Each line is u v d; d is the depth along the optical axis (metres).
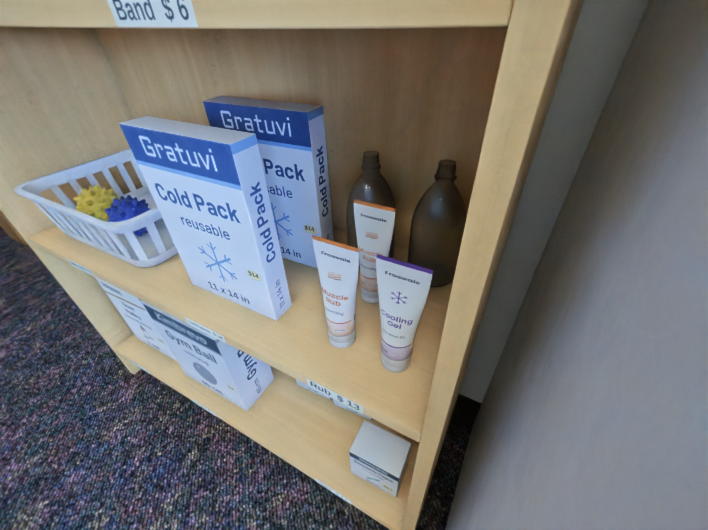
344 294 0.360
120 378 0.930
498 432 0.342
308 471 0.620
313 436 0.670
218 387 0.720
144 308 0.708
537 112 0.140
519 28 0.121
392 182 0.517
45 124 0.627
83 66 0.652
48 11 0.242
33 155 0.624
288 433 0.676
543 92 0.134
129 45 0.629
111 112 0.712
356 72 0.449
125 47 0.637
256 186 0.347
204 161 0.335
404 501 0.579
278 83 0.518
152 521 0.669
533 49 0.123
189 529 0.657
